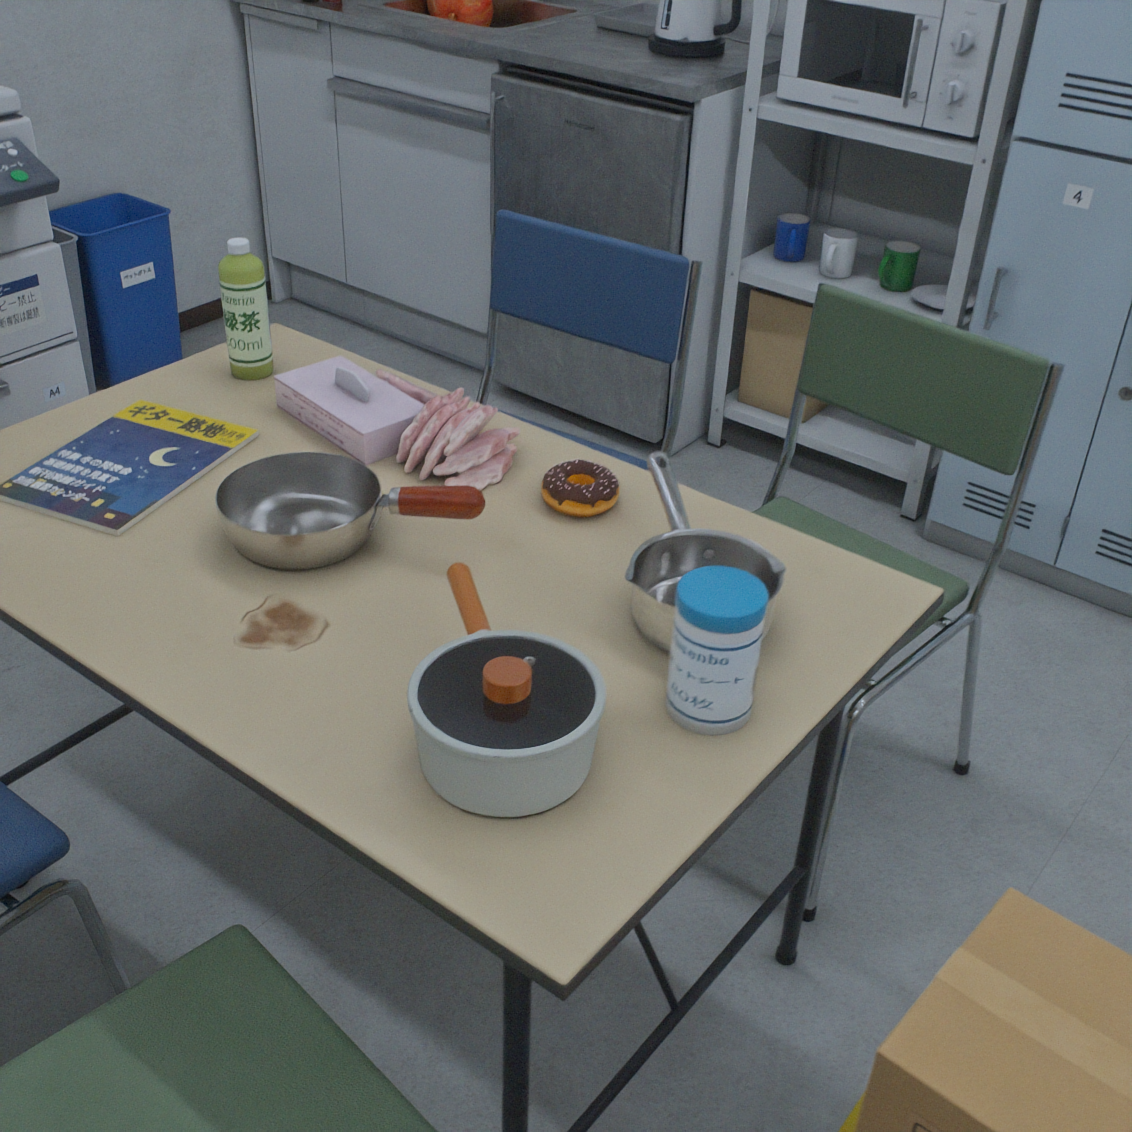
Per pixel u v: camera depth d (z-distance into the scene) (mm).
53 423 1835
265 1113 1240
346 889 2046
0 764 2257
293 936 1965
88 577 1522
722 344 3161
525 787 1186
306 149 3616
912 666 1931
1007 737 2403
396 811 1219
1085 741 2401
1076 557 2735
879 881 2096
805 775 2300
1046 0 2309
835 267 2994
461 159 3273
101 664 1387
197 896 2024
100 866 2069
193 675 1377
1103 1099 1091
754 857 2131
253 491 1645
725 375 3195
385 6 3328
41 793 2201
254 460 1766
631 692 1377
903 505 3035
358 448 1760
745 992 1906
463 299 3483
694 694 1300
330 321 3897
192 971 1375
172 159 3556
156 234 3333
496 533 1631
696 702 1304
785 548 1624
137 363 3447
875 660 1440
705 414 3332
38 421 1839
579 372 3279
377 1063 1787
